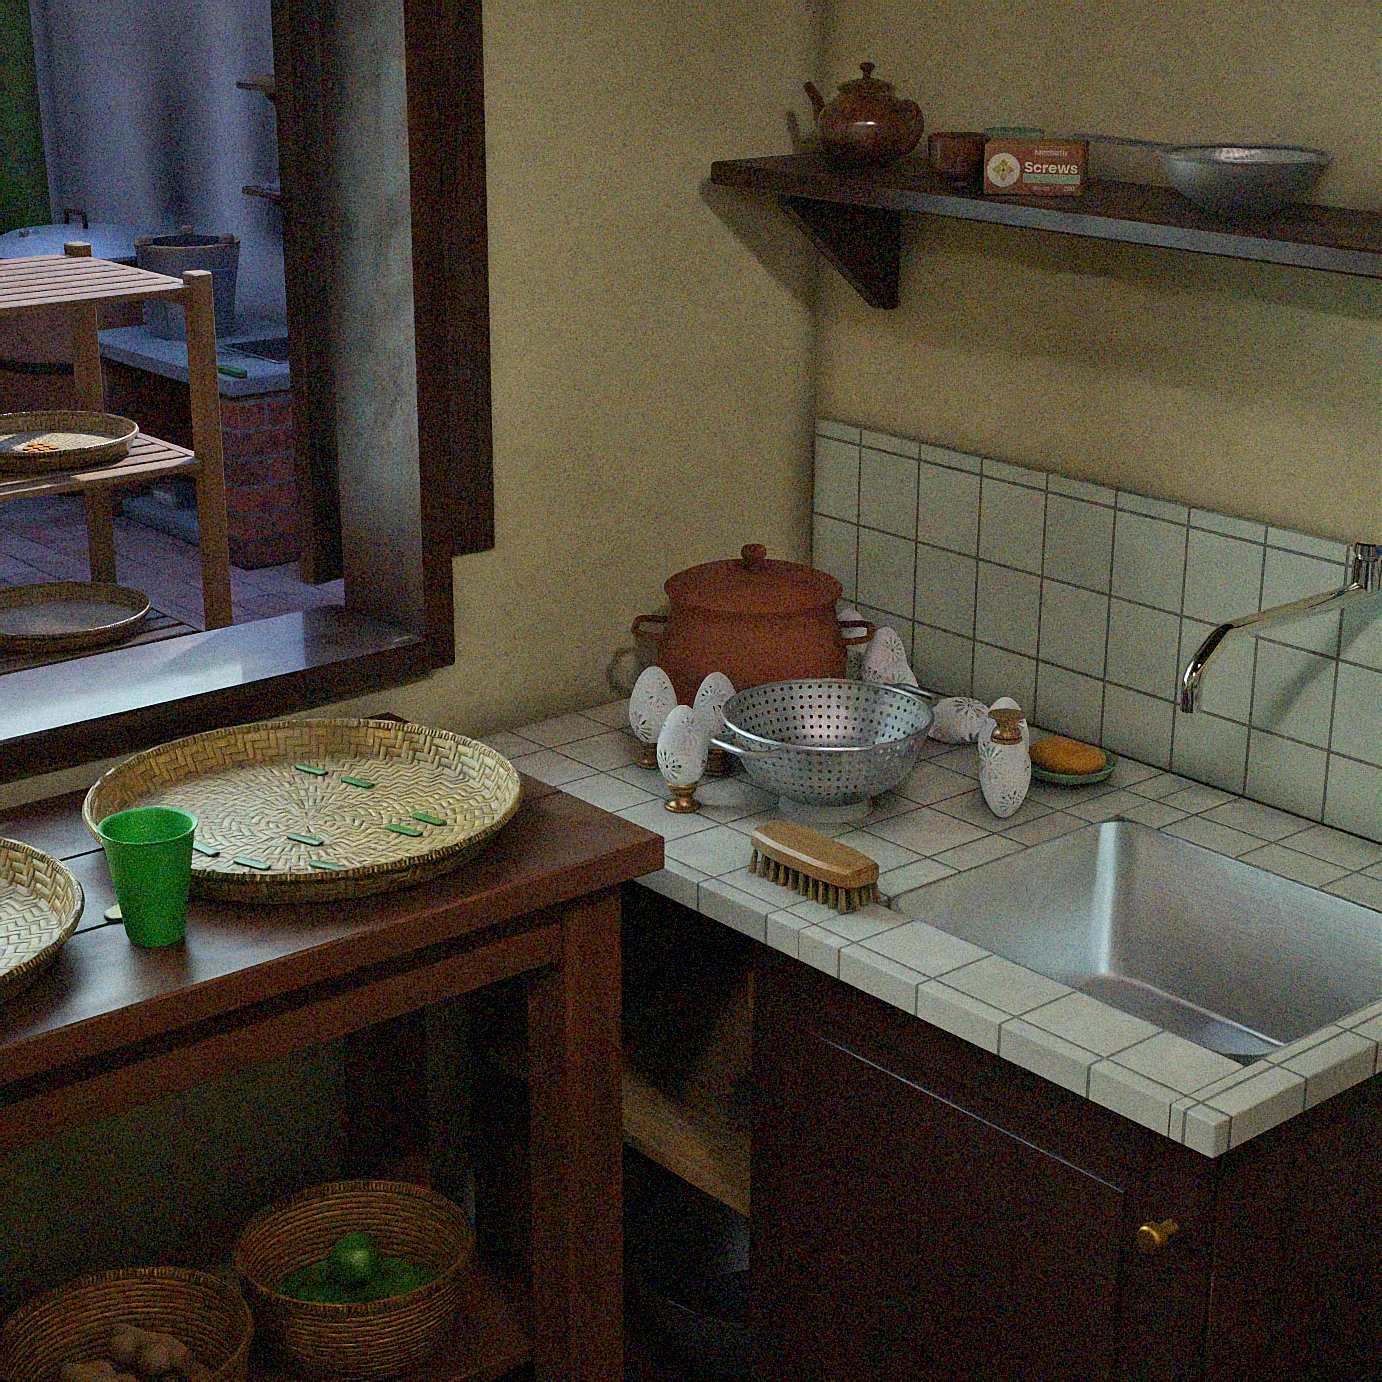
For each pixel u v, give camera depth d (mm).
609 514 2828
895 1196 2265
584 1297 2449
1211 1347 2029
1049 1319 2137
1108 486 2654
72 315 4687
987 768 2560
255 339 6748
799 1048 2336
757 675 2653
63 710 2449
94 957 2056
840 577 3007
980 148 2497
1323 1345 2155
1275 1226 2048
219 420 4402
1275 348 2456
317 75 2705
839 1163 2320
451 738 2471
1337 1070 2011
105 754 2467
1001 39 2648
